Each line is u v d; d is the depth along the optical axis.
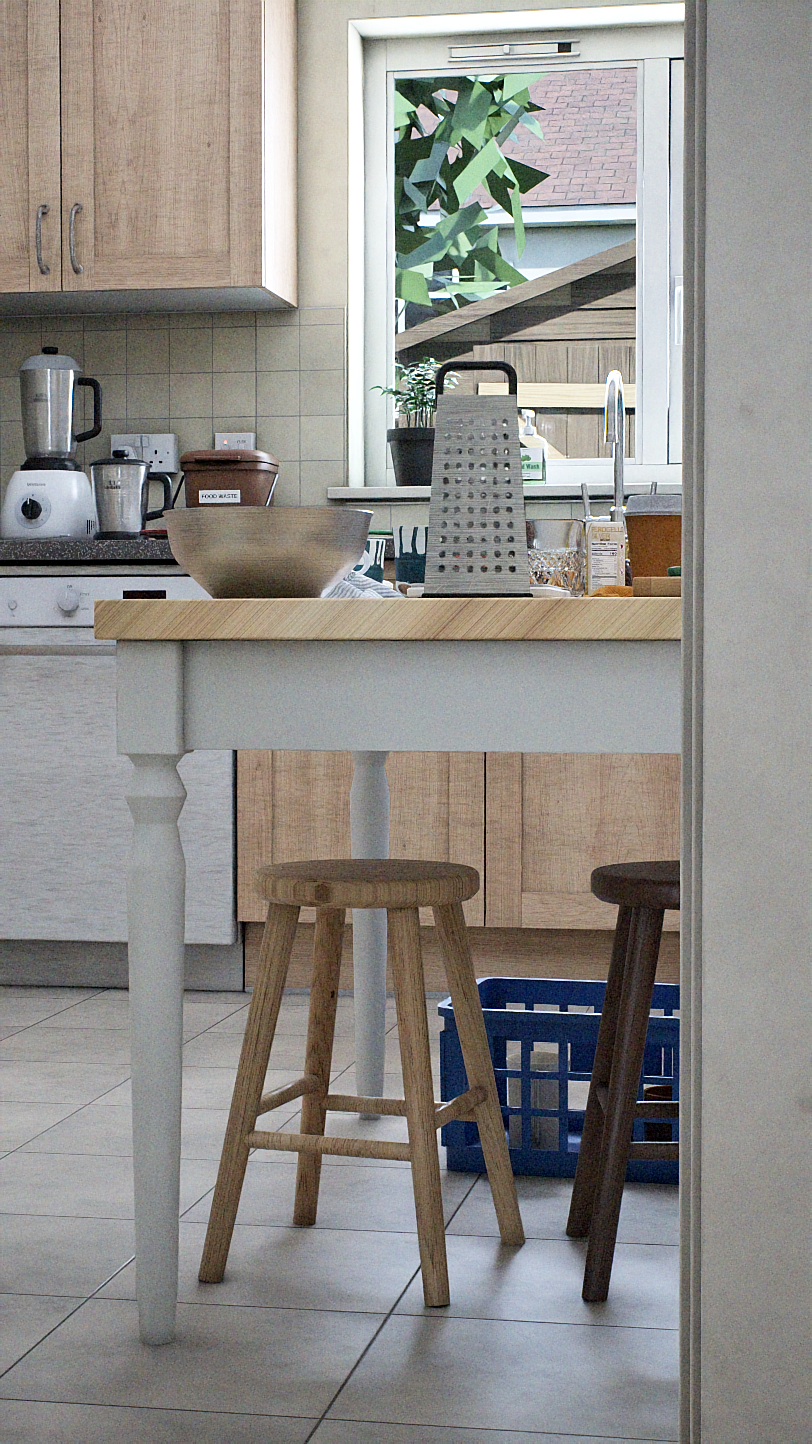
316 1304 2.449
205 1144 3.228
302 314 5.081
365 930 3.373
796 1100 1.096
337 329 5.068
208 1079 3.708
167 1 4.801
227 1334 2.344
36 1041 4.062
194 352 5.129
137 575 4.609
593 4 4.951
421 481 5.049
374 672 2.253
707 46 1.088
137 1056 2.297
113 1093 3.593
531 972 4.521
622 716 2.210
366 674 2.254
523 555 2.240
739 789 1.096
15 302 5.011
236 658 2.278
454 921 2.638
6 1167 3.089
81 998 4.552
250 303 5.022
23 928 4.629
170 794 2.282
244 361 5.109
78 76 4.833
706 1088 1.103
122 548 4.539
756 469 1.090
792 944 1.094
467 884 2.548
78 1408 2.119
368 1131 3.314
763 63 1.083
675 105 5.104
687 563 1.182
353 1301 2.460
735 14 1.085
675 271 5.115
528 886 4.459
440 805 4.486
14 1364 2.248
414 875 2.550
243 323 5.106
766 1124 1.099
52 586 4.591
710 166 1.089
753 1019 1.098
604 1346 2.304
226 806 4.544
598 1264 2.461
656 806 4.409
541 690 2.223
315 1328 2.364
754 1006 1.098
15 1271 2.579
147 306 5.068
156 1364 2.247
